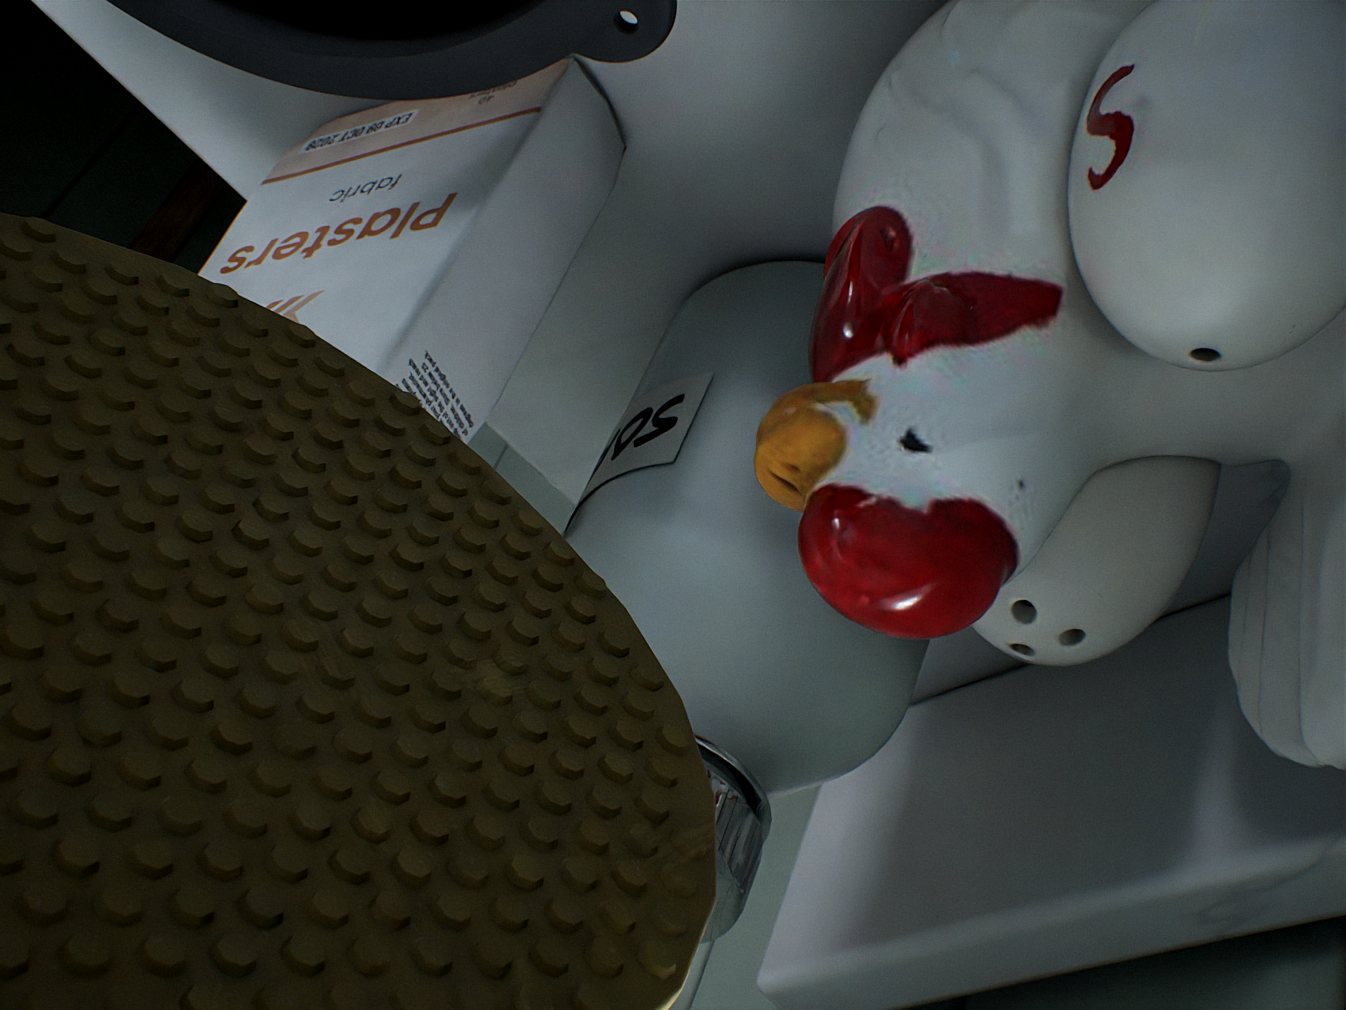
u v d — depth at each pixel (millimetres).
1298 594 340
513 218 372
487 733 161
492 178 372
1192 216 287
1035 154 325
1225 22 299
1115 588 344
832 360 321
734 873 348
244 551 164
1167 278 289
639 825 161
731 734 361
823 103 390
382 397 192
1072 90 328
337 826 145
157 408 173
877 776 490
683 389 393
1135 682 444
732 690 362
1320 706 320
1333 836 374
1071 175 310
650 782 167
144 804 137
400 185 387
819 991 461
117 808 135
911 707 500
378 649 162
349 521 174
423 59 343
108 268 185
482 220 365
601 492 385
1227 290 287
